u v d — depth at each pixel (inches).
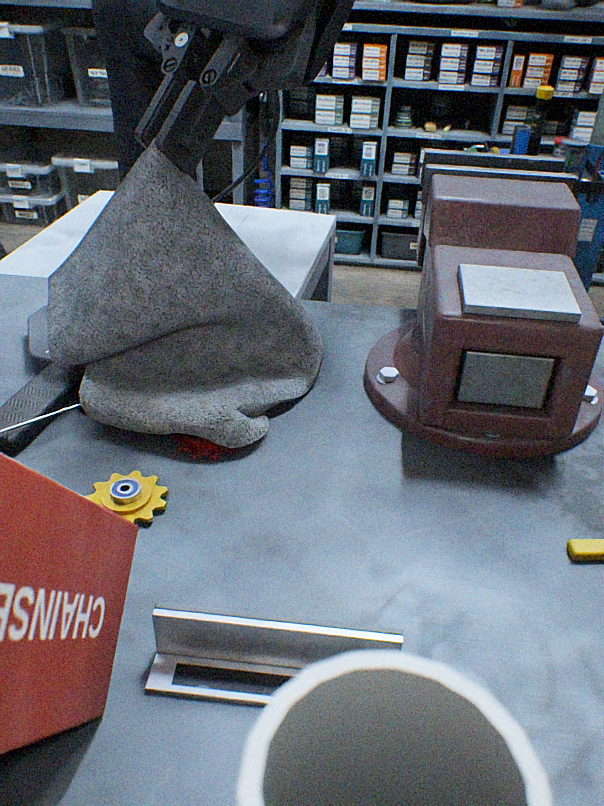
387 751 4.54
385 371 17.98
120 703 11.04
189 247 16.07
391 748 4.51
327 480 15.52
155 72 29.03
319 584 13.12
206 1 15.17
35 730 8.31
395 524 14.47
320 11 15.26
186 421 15.67
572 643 12.24
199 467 15.74
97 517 9.67
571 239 17.43
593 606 12.91
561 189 18.41
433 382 15.60
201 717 10.90
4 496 7.01
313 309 22.14
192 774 10.18
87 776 10.10
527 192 18.11
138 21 26.27
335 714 4.24
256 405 16.64
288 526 14.33
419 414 16.31
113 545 10.45
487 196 17.75
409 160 104.06
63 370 17.85
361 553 13.79
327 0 15.33
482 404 16.15
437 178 18.82
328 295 40.96
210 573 13.25
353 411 17.70
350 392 18.39
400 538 14.16
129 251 16.09
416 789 4.66
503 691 11.43
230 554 13.65
